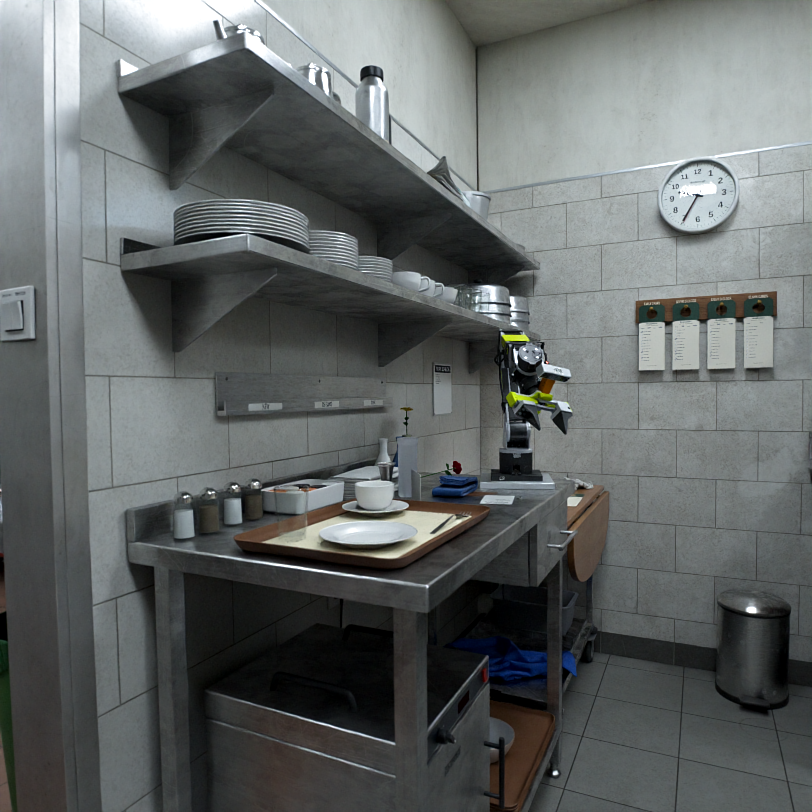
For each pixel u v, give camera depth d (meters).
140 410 1.120
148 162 1.130
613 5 2.497
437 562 0.932
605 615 2.634
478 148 2.820
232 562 0.973
